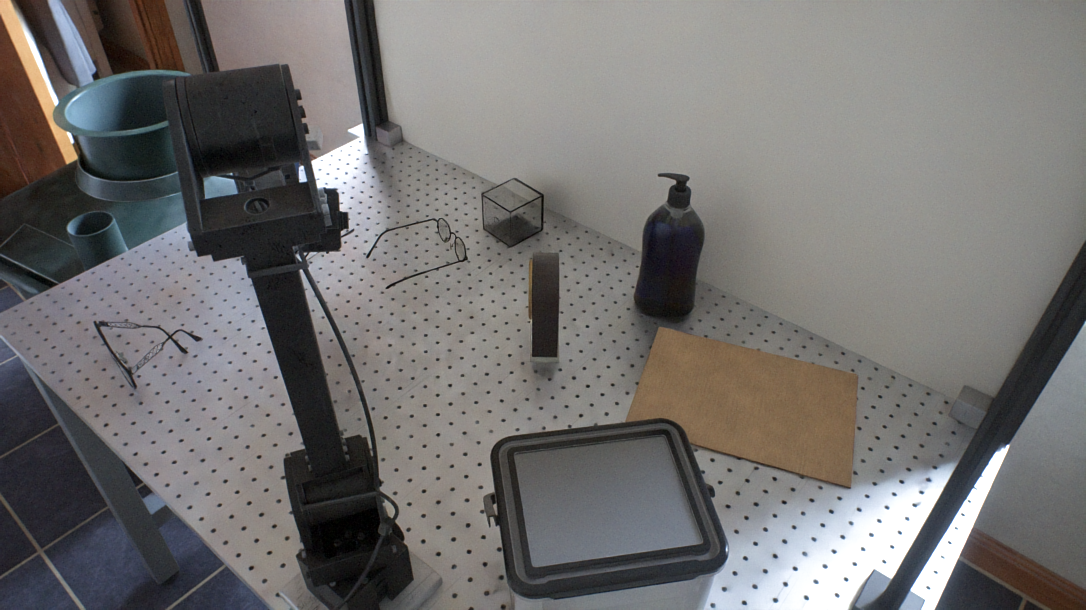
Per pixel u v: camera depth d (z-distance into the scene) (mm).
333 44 2460
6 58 2048
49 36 2202
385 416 1074
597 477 785
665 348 1175
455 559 909
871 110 975
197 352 1164
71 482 1895
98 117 1777
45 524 1806
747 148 1118
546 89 1312
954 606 1674
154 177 1675
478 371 1140
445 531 937
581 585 694
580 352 1179
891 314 1103
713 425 1061
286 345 596
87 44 3387
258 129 529
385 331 1202
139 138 1614
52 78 2314
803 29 979
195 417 1068
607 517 749
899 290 1076
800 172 1083
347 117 2617
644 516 751
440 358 1159
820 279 1150
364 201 1474
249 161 544
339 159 1592
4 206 1709
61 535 1785
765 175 1121
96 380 1119
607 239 1390
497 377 1131
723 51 1065
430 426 1060
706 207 1219
